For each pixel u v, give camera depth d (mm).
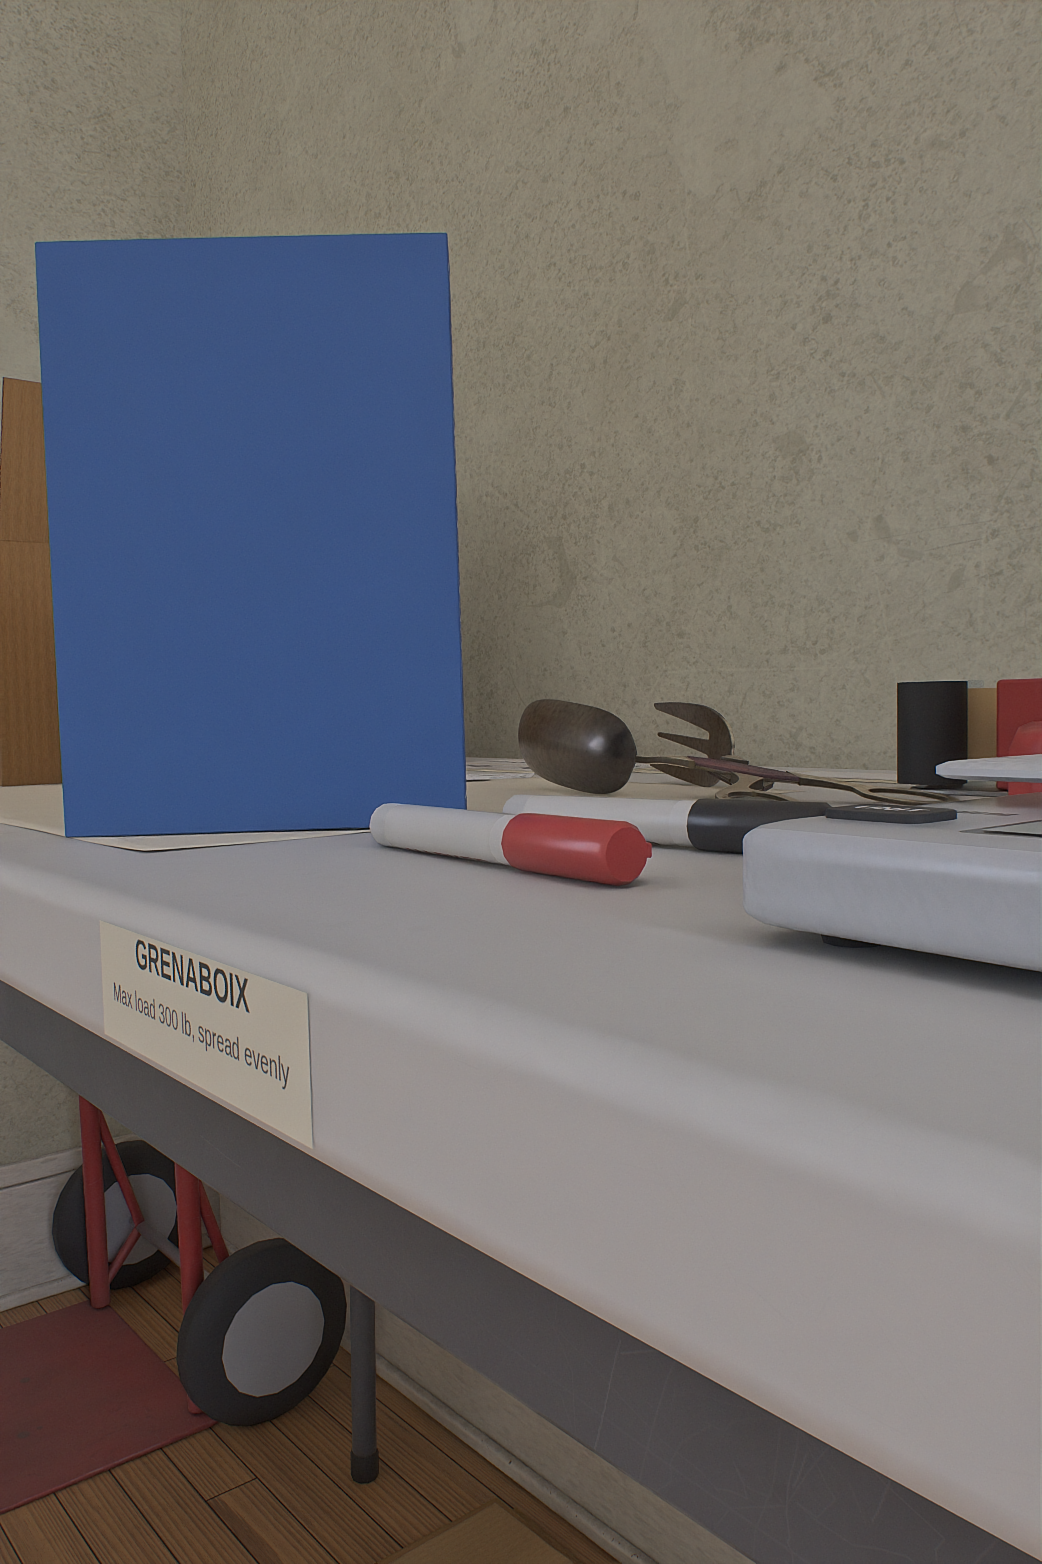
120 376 447
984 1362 119
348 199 1371
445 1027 192
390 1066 203
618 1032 170
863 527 861
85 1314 1545
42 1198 1610
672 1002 187
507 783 744
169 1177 1650
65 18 1591
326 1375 1407
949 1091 141
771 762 938
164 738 457
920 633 829
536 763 664
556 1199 170
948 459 805
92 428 448
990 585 787
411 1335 1363
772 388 917
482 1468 1227
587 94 1056
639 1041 166
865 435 855
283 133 1479
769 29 899
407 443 452
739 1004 185
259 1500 1182
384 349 450
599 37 1041
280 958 238
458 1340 225
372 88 1320
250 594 454
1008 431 771
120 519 451
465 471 1225
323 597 455
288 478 452
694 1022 175
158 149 1679
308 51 1423
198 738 457
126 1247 1580
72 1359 1436
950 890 192
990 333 777
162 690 456
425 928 255
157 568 452
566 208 1086
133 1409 1329
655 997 190
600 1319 193
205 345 448
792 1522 164
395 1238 241
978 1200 120
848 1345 132
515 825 335
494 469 1188
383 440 452
